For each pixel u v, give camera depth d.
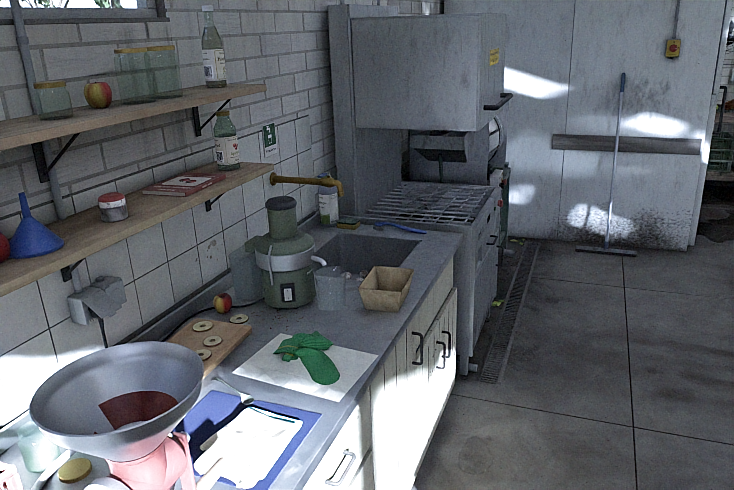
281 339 1.757
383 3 3.437
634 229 4.657
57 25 1.394
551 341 3.377
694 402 2.789
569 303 3.818
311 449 1.294
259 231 2.345
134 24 1.627
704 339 3.329
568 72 4.440
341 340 1.741
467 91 2.540
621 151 4.483
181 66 1.833
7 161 1.308
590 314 3.666
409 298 1.991
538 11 4.371
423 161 3.829
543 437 2.601
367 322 1.841
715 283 4.017
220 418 1.402
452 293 2.620
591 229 4.778
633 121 4.393
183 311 1.883
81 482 1.217
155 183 1.748
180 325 1.856
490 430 2.660
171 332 1.808
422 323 2.214
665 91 4.248
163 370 0.937
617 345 3.307
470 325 2.899
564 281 4.141
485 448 2.548
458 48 2.492
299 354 1.649
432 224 2.788
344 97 2.734
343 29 2.625
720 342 3.291
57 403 0.850
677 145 4.328
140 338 1.706
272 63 2.333
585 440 2.570
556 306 3.785
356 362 1.623
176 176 1.772
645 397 2.843
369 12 2.822
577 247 4.641
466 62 2.500
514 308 3.778
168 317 1.816
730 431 2.582
